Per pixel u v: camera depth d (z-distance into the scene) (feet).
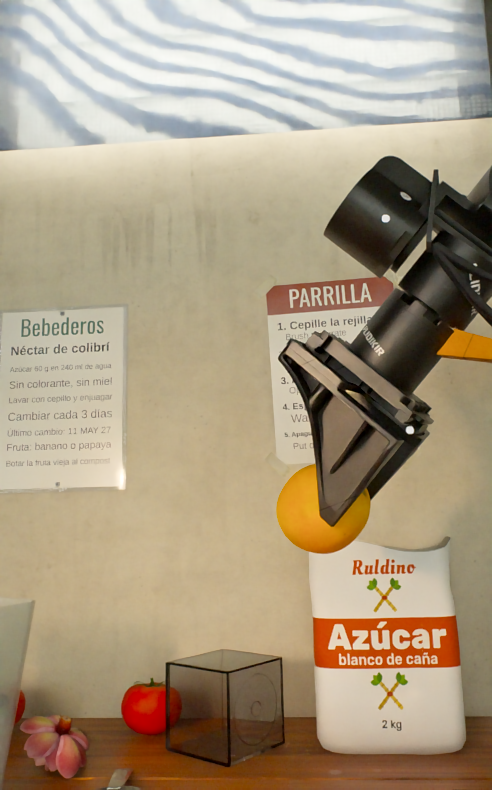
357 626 2.057
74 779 1.872
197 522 2.560
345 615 2.068
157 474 2.605
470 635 2.411
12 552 2.596
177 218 2.789
